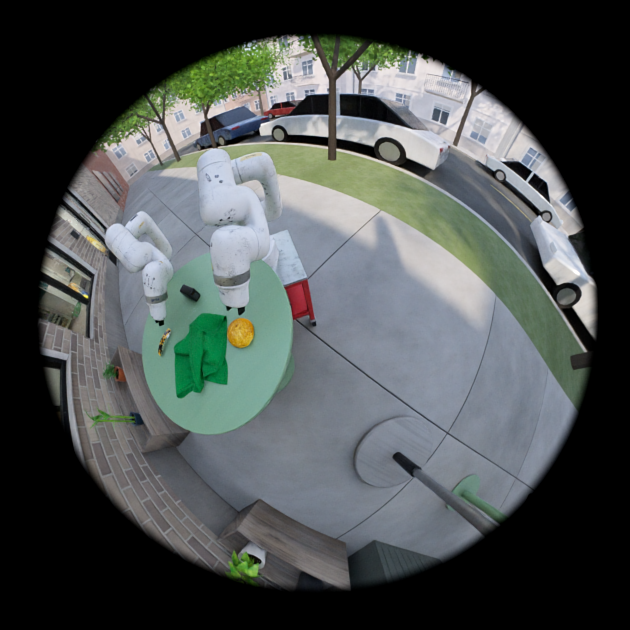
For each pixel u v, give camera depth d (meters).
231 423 0.367
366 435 0.882
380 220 1.576
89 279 0.979
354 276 1.340
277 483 0.807
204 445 0.901
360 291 1.291
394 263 1.373
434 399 0.968
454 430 0.849
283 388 1.057
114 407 0.554
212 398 0.391
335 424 0.970
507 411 0.782
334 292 1.298
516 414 0.735
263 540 0.354
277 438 0.946
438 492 0.295
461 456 0.739
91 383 0.451
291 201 1.755
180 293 0.521
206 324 0.462
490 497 0.437
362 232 1.514
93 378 0.493
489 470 0.585
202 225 1.755
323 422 0.979
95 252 1.113
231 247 0.280
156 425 0.657
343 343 1.159
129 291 1.513
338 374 1.088
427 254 1.404
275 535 0.429
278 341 0.443
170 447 0.768
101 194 1.729
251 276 0.521
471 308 1.188
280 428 0.972
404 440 0.832
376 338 1.158
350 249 1.441
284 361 0.424
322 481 0.812
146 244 0.331
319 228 1.553
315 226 1.566
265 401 0.389
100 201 1.601
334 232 1.524
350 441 0.921
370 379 1.063
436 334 1.136
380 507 0.669
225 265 0.294
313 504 0.727
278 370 0.416
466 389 0.955
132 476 0.305
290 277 0.724
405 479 0.709
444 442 0.827
